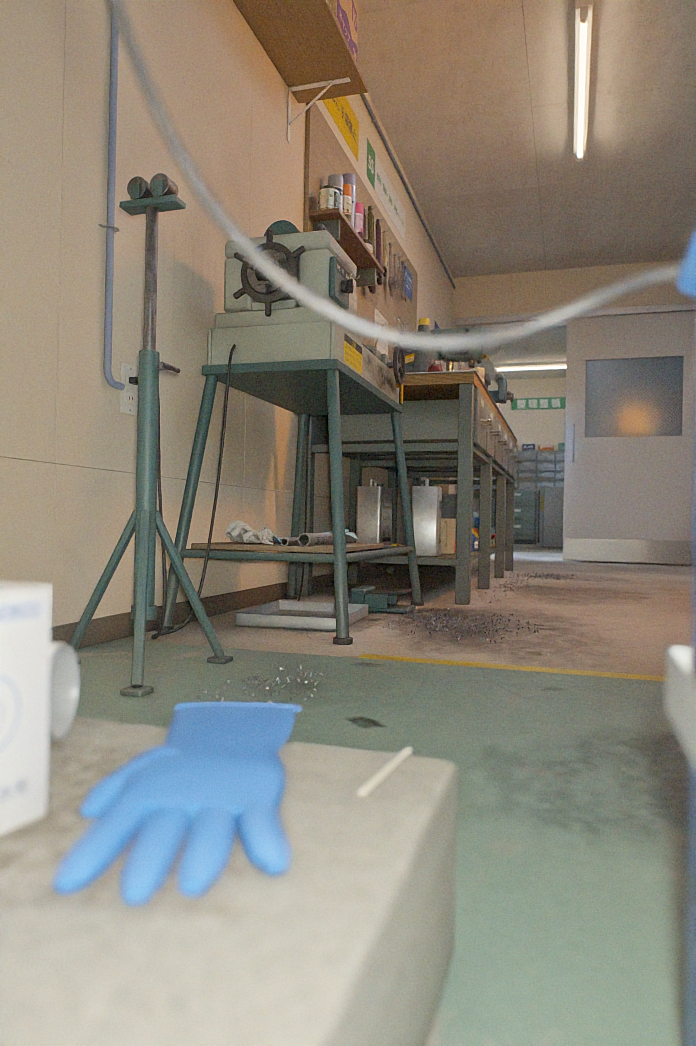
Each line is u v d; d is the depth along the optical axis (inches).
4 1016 8.88
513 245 222.86
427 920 14.97
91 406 63.45
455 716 42.45
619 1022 16.42
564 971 18.27
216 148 84.68
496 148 165.84
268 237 72.84
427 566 193.72
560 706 45.31
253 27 92.57
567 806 29.08
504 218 203.45
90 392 63.28
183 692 47.03
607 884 22.77
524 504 462.99
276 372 73.52
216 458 86.03
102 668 54.05
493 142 163.27
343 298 75.65
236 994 9.38
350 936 10.75
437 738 38.00
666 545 230.50
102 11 63.95
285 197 105.11
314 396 87.07
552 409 472.27
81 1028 8.70
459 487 103.10
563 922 20.53
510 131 158.59
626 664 59.89
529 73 138.17
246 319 74.86
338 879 12.46
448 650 64.90
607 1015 16.65
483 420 107.83
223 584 88.35
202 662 57.09
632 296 236.04
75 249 61.05
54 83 58.24
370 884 12.31
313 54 97.67
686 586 143.97
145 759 16.70
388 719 41.51
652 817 28.14
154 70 71.98
